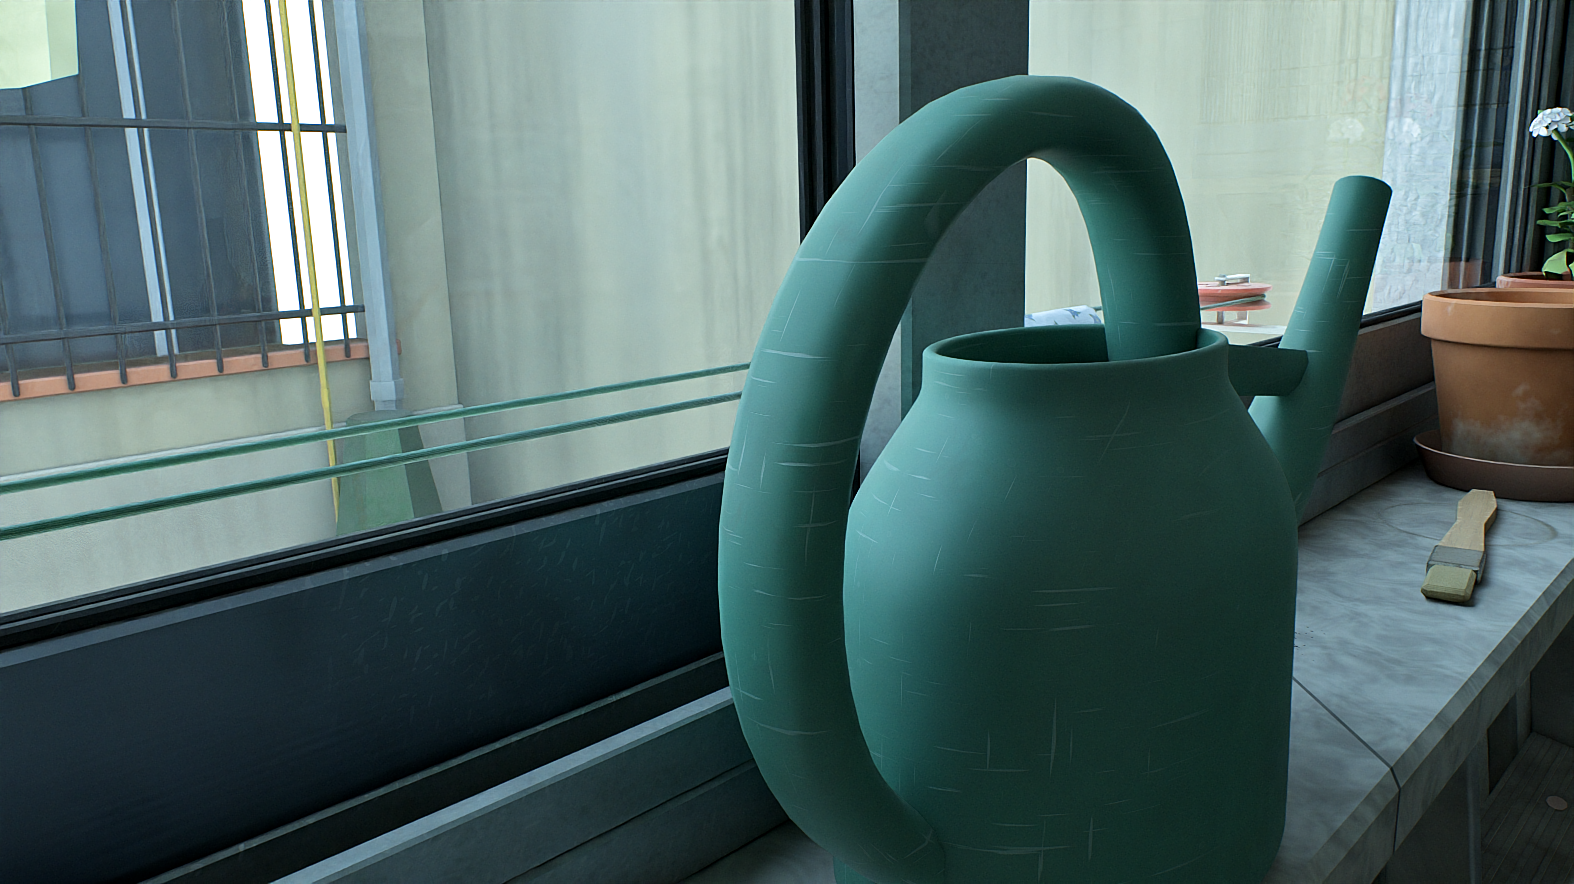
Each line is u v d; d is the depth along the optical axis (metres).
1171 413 0.251
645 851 0.277
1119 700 0.235
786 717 0.208
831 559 0.203
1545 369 0.600
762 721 0.213
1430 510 0.607
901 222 0.208
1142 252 0.288
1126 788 0.239
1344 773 0.335
